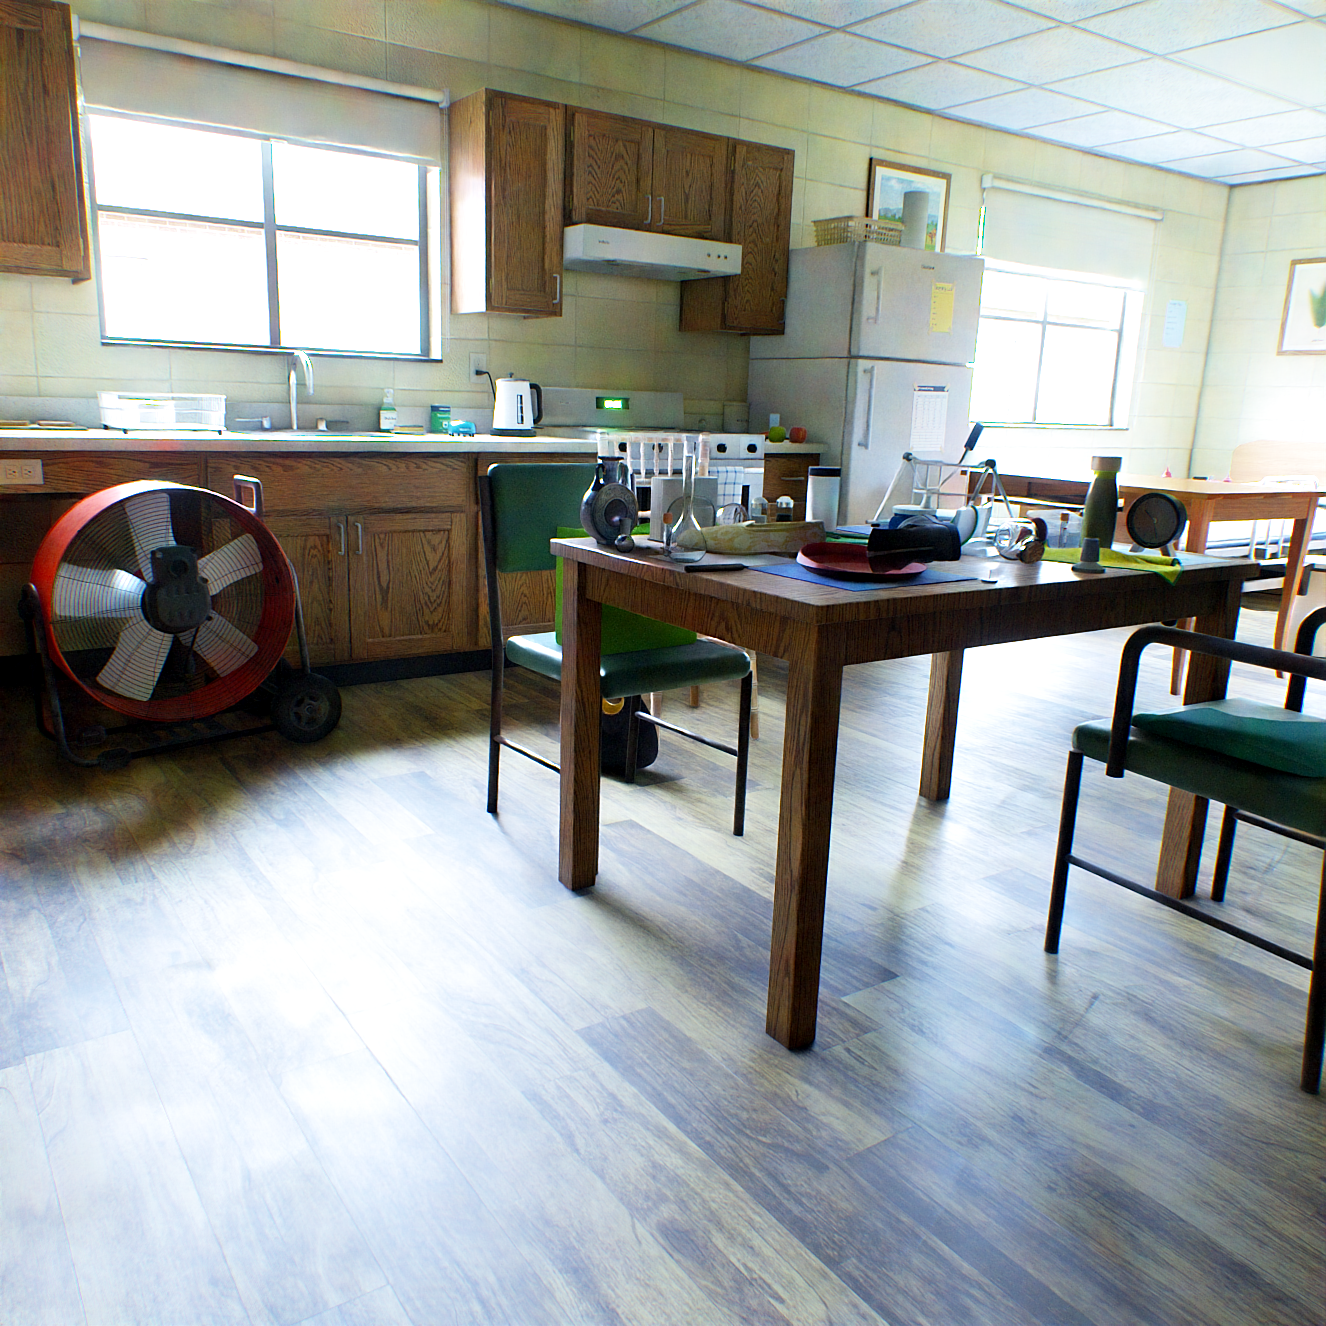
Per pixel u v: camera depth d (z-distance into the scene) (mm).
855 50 4683
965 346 4996
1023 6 4107
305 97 3936
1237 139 5940
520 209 4156
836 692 1710
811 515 2557
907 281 4719
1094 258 6489
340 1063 1747
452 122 4234
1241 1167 1578
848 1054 1819
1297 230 6807
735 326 4826
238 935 2141
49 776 2961
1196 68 4752
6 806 2743
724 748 2725
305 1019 1865
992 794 3078
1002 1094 1727
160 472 3404
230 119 3819
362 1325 1259
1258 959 2189
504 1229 1411
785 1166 1546
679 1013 1923
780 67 4953
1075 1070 1797
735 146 4615
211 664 3297
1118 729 1993
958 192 5806
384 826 2701
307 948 2101
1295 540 4461
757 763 3272
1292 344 6884
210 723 3323
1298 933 2306
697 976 2049
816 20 4336
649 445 4295
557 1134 1597
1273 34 4308
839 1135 1616
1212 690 2334
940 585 1843
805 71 5000
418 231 4389
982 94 5265
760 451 4604
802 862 1748
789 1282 1342
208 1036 1806
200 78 3742
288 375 4123
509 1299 1303
